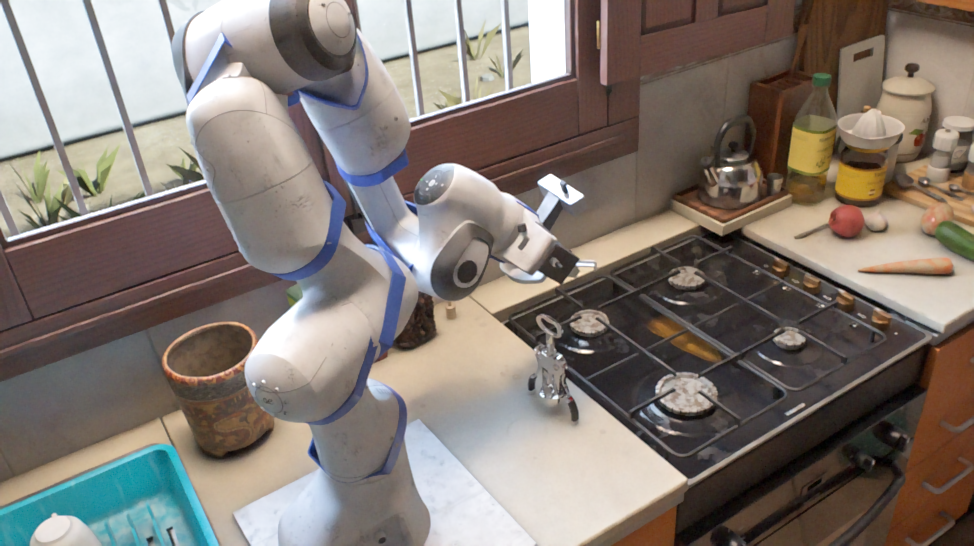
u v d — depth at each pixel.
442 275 1.088
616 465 1.201
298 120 1.257
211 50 0.843
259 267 0.869
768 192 1.801
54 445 1.292
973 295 1.486
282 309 1.413
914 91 1.853
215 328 1.287
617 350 1.469
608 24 1.443
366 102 0.953
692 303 1.572
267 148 0.812
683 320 1.481
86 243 1.163
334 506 1.021
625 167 1.720
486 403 1.337
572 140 1.576
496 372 1.402
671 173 1.806
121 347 1.283
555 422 1.287
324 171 1.318
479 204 1.102
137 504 1.190
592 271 1.654
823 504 1.457
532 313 1.586
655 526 1.212
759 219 1.774
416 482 1.190
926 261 1.539
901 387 1.480
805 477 1.369
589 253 1.708
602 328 1.493
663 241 1.735
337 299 0.907
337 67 0.843
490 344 1.470
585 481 1.179
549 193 1.220
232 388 1.200
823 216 1.765
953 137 1.765
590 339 1.494
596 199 1.714
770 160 1.834
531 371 1.397
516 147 1.510
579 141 1.587
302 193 0.840
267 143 0.812
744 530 1.329
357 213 1.382
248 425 1.250
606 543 1.136
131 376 1.313
